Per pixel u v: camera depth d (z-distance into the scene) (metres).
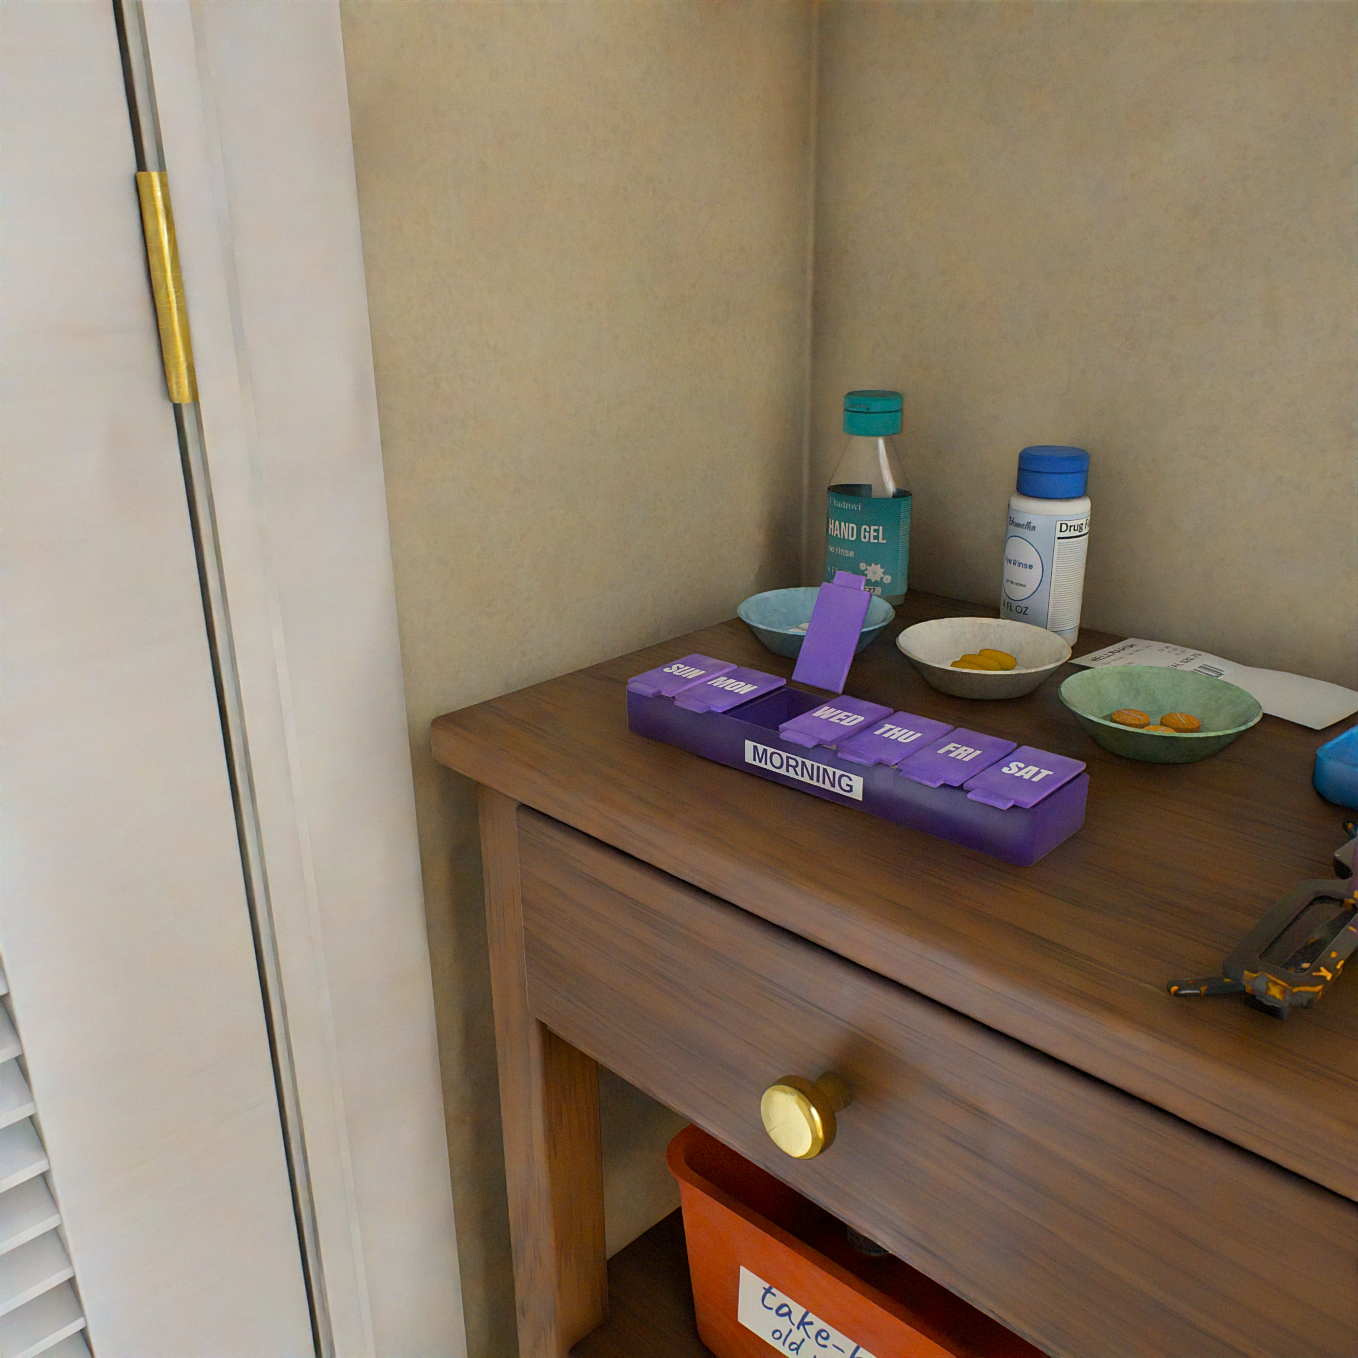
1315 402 0.624
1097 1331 0.427
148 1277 0.648
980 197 0.720
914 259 0.760
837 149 0.778
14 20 0.474
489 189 0.635
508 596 0.706
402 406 0.630
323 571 0.605
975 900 0.454
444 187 0.617
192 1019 0.630
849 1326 0.628
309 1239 0.715
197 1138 0.648
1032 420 0.733
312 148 0.552
